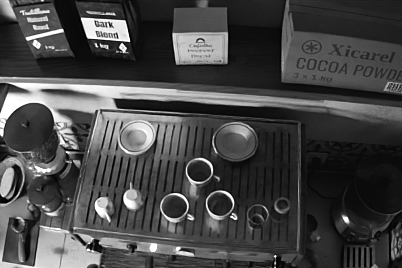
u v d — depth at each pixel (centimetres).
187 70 109.3
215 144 140.1
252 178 136.4
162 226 129.7
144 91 150.0
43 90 155.1
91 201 135.5
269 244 125.6
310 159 178.5
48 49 109.3
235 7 111.4
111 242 135.7
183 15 102.6
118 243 135.6
